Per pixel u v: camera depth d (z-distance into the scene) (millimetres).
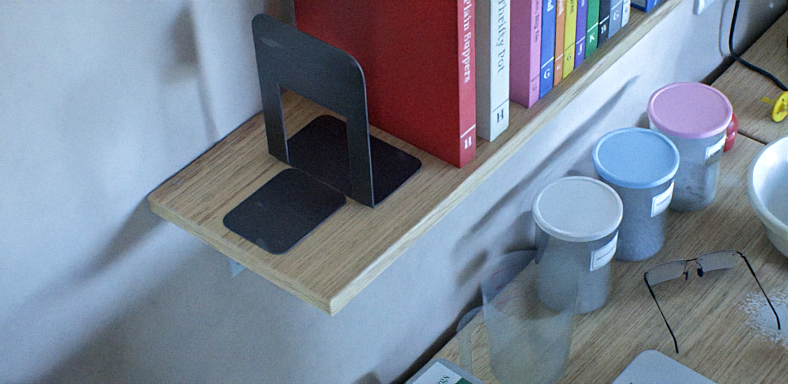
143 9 1186
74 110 1171
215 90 1305
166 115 1265
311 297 1197
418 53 1242
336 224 1250
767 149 1957
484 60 1264
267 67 1242
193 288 1407
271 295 1524
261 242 1235
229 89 1321
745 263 1960
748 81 2249
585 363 1840
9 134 1125
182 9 1224
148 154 1268
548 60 1345
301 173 1299
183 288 1393
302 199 1273
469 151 1296
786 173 1993
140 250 1316
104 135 1212
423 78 1257
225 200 1278
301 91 1229
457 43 1201
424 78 1256
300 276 1206
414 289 1780
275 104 1267
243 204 1271
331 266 1213
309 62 1197
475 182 1299
